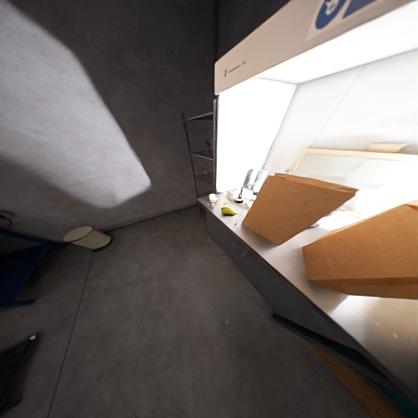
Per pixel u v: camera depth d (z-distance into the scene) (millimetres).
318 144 530
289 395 560
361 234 246
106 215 1409
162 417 529
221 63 325
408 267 163
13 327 808
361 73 365
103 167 1030
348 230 276
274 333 731
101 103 762
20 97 624
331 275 268
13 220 1018
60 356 691
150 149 1094
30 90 622
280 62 227
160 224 1665
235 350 681
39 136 747
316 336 463
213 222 916
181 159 1312
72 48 591
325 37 174
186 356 671
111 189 1205
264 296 756
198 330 757
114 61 671
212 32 753
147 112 895
